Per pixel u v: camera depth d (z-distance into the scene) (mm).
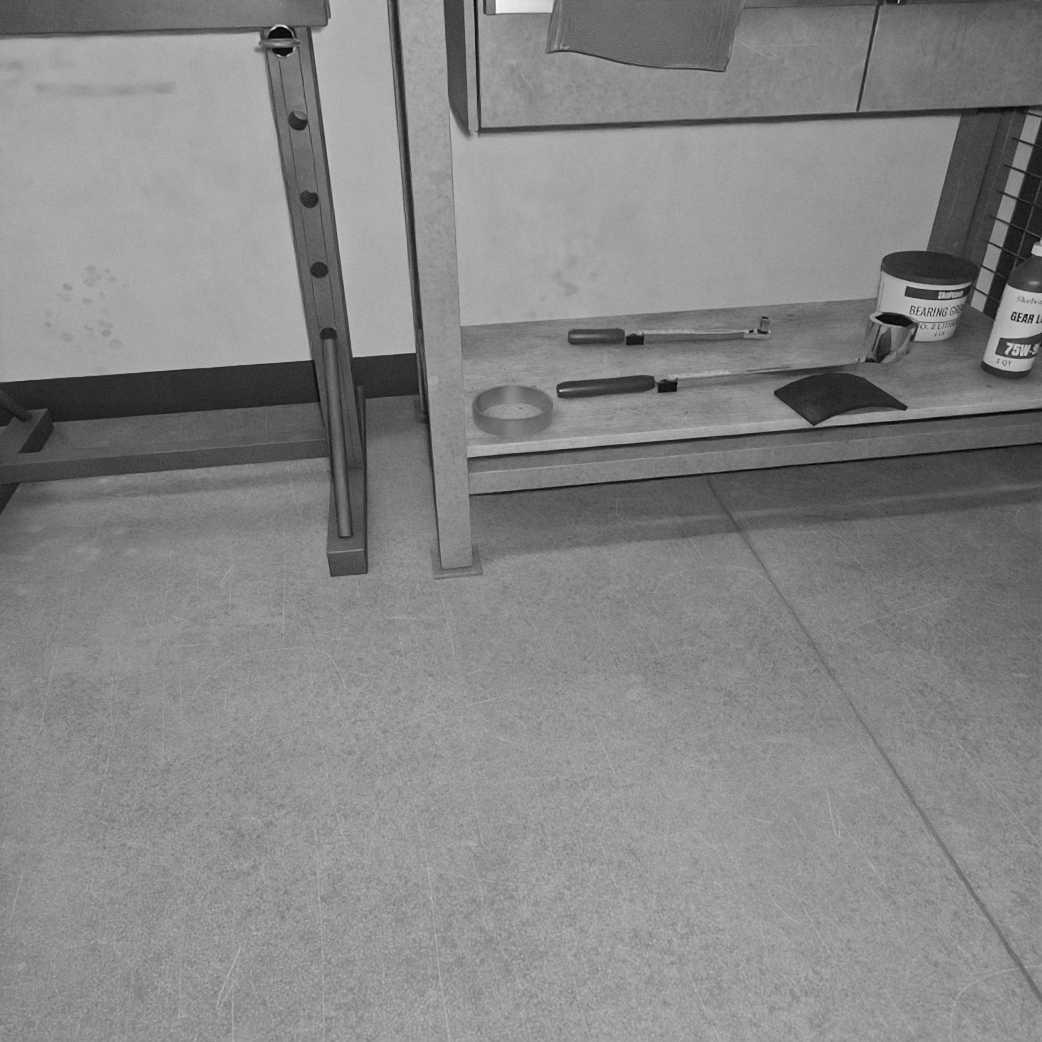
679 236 1829
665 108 1079
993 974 840
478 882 930
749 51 1057
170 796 1029
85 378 1804
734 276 1899
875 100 1112
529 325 1744
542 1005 821
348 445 1545
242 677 1195
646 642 1244
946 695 1150
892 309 1647
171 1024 811
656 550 1431
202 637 1266
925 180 1841
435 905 908
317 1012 819
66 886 932
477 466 1314
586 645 1241
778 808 1004
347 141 1630
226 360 1833
